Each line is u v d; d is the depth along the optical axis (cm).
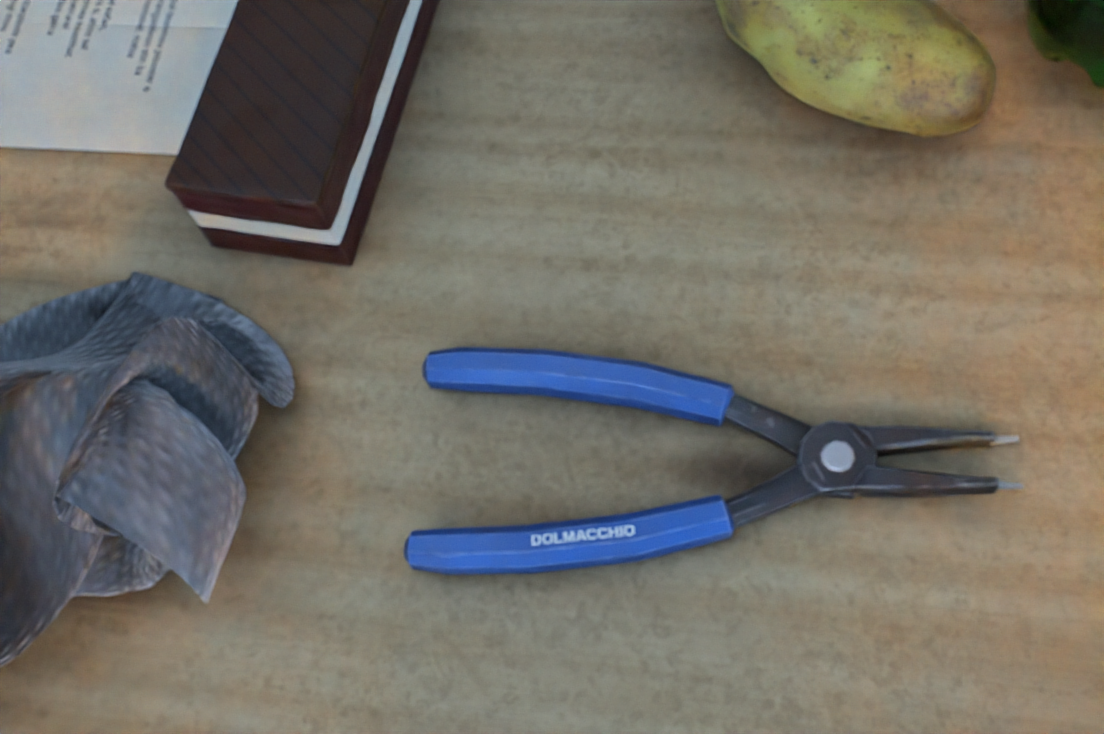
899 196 44.0
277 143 43.2
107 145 49.3
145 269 47.0
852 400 41.4
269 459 43.3
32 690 41.3
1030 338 41.4
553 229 45.3
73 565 39.0
